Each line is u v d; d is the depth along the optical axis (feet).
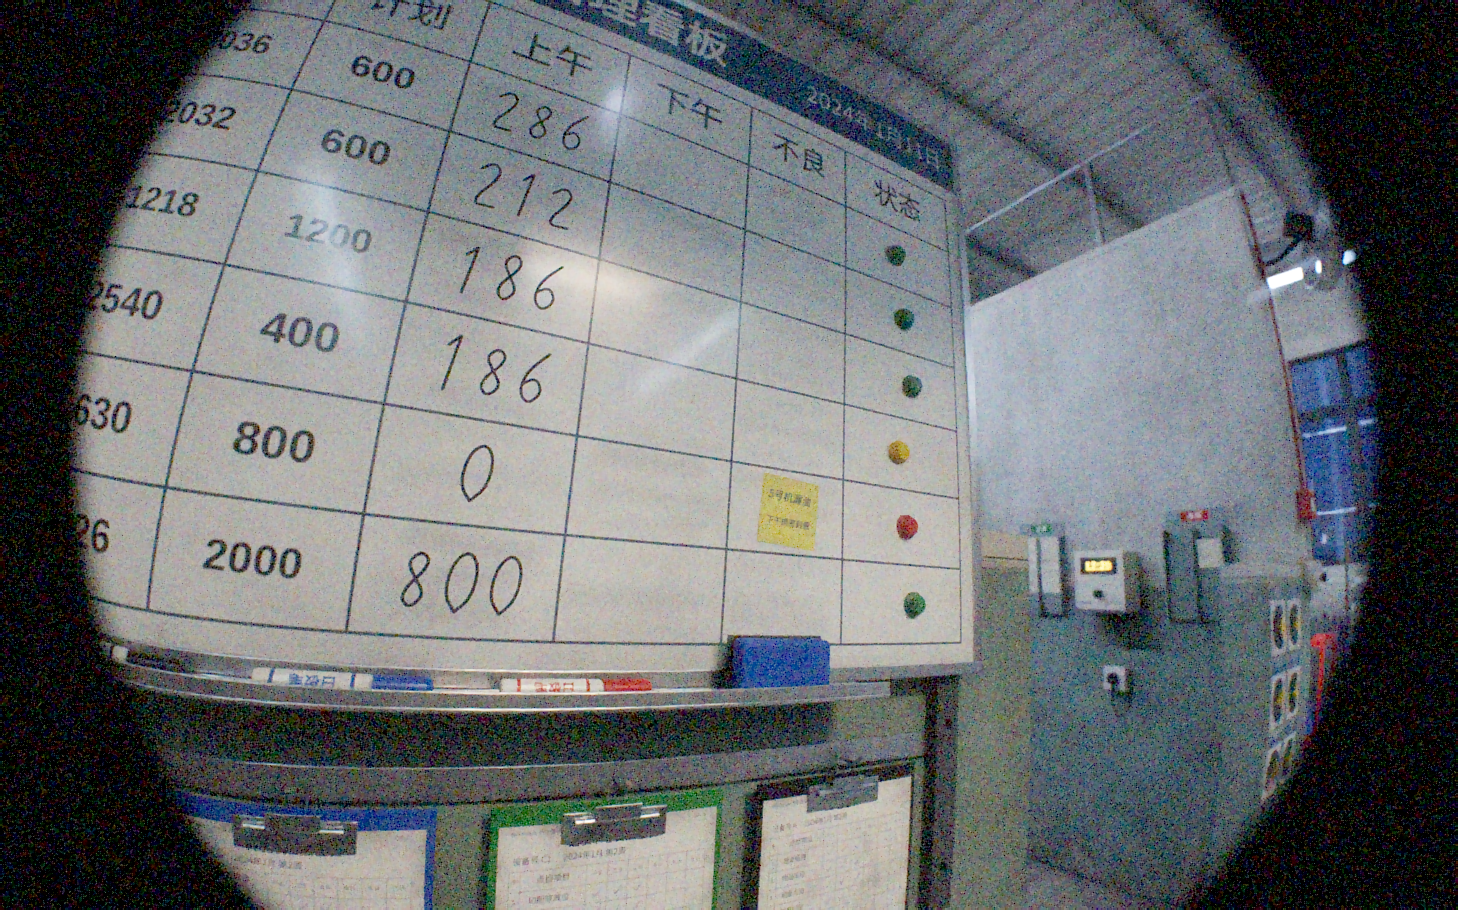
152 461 1.230
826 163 2.485
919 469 2.415
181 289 1.315
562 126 1.919
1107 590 6.607
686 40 2.247
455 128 1.740
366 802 1.398
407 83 1.687
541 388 1.734
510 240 1.768
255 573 1.310
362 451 1.478
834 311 2.347
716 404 2.011
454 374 1.624
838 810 2.001
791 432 2.140
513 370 1.705
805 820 1.933
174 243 1.315
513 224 1.781
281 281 1.442
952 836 2.230
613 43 2.078
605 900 1.585
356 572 1.422
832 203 2.455
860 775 2.037
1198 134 14.172
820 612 2.061
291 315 1.443
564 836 1.562
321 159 1.534
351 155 1.577
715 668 1.838
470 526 1.576
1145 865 5.752
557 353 1.777
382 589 1.444
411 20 1.722
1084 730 6.886
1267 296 5.813
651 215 2.022
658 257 2.005
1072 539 7.550
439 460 1.567
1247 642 4.419
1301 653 4.817
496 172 1.782
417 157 1.670
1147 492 6.725
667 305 1.988
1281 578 4.672
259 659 1.272
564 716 1.705
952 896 2.264
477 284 1.697
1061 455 7.898
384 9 1.682
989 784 2.463
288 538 1.360
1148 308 7.000
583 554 1.707
